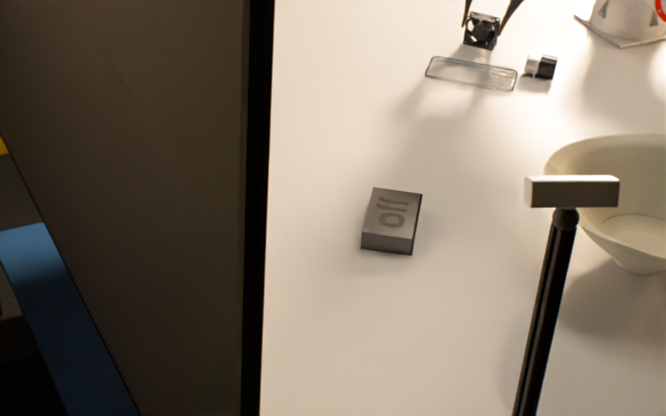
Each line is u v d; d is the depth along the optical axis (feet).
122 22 3.798
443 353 5.106
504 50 7.437
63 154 5.041
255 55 2.927
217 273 3.457
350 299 5.364
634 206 5.850
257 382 3.569
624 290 5.535
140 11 3.596
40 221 10.436
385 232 5.628
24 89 5.516
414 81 7.045
